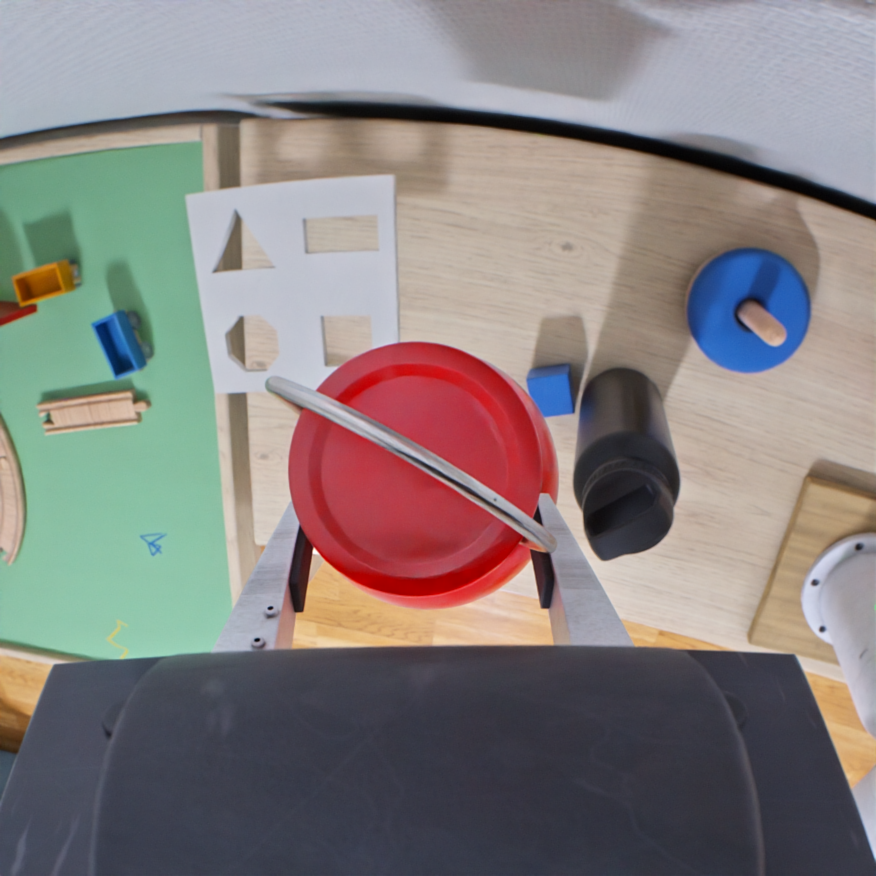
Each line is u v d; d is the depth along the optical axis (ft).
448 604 0.607
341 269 1.336
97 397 2.249
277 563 0.456
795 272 1.283
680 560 2.064
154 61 0.718
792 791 0.245
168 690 0.194
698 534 1.981
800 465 1.719
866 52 0.309
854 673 1.608
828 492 1.698
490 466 0.420
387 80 0.950
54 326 2.087
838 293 1.345
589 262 1.490
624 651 0.209
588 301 1.568
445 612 4.584
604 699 0.183
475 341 1.730
